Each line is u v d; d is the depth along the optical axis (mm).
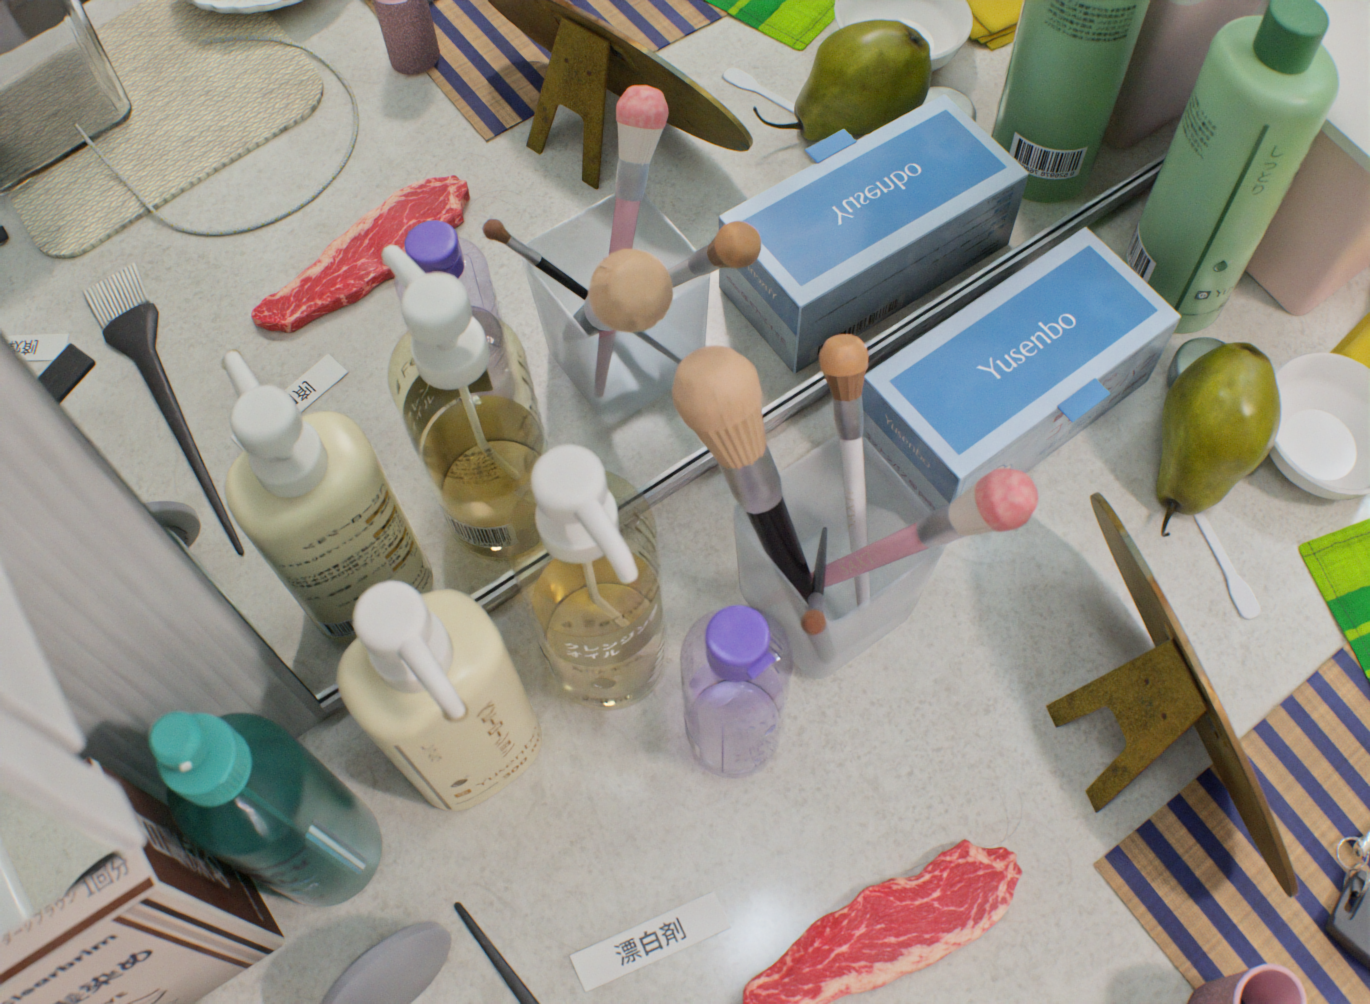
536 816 586
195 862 497
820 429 666
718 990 550
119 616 443
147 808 478
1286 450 646
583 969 554
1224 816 569
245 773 444
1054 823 575
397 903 570
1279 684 597
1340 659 599
